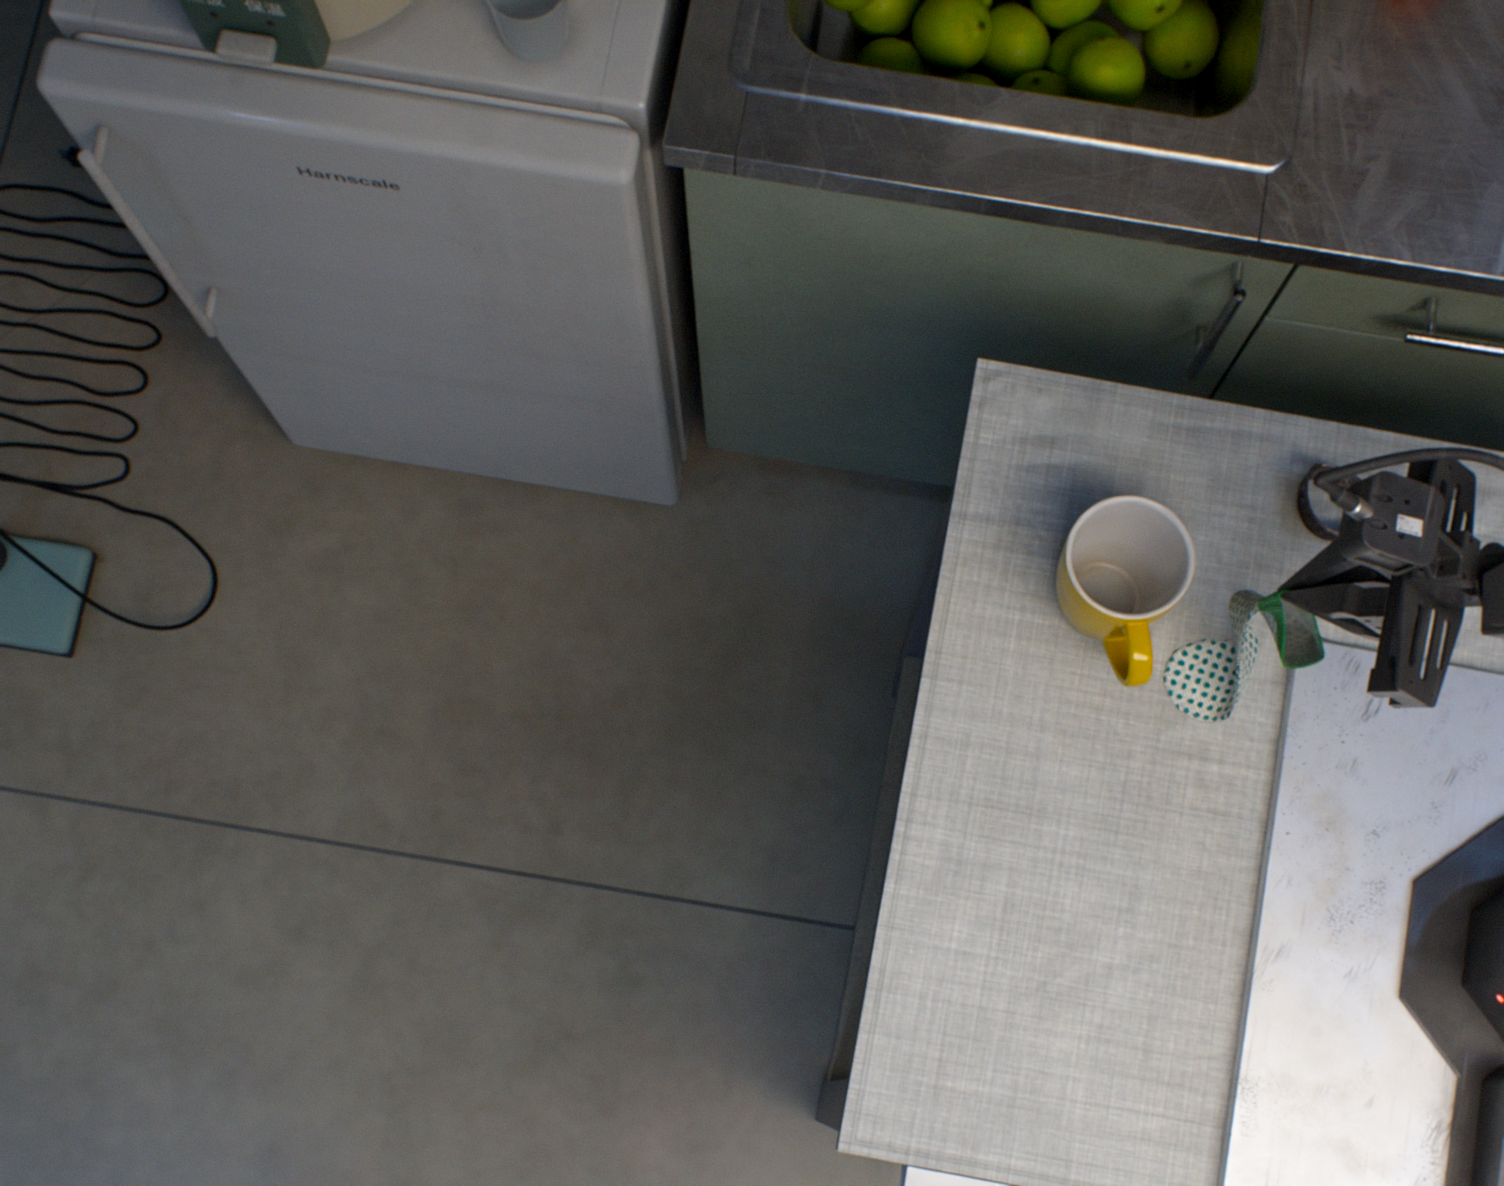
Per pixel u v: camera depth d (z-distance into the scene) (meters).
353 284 1.701
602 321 1.691
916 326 1.744
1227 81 1.531
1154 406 1.315
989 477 1.303
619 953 2.149
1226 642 1.280
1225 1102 1.224
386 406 2.017
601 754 2.193
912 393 1.906
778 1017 2.138
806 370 1.892
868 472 2.163
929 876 1.249
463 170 1.444
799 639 2.223
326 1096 2.113
